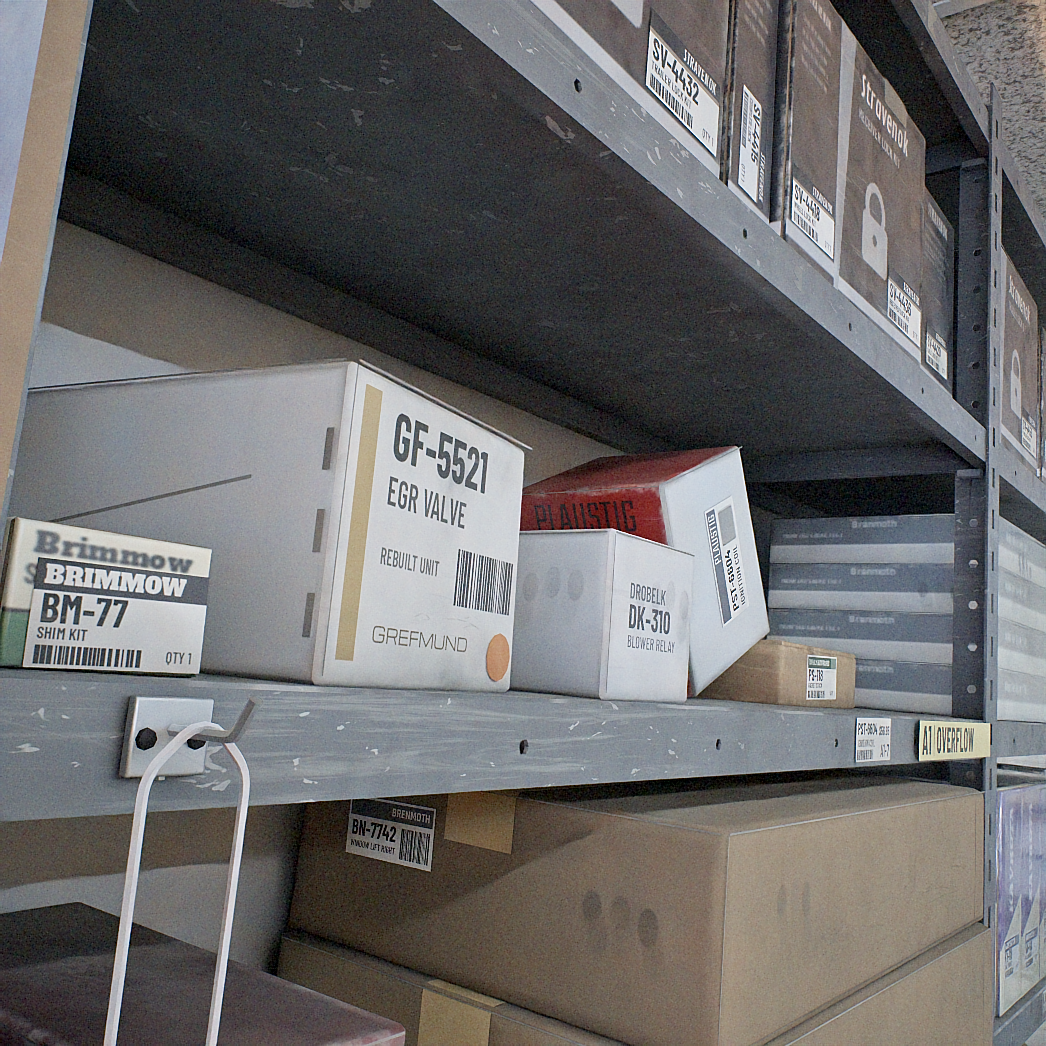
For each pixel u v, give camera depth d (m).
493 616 0.391
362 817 0.599
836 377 0.785
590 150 0.421
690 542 0.673
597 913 0.491
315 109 0.462
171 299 0.592
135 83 0.453
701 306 0.662
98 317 0.556
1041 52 1.210
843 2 0.813
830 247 0.653
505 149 0.483
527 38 0.375
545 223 0.559
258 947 0.626
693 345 0.739
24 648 0.236
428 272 0.644
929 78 0.903
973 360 0.953
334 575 0.305
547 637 0.456
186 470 0.339
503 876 0.529
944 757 0.756
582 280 0.635
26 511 0.375
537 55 0.380
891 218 0.764
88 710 0.232
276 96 0.454
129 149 0.515
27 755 0.221
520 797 0.532
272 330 0.650
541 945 0.507
